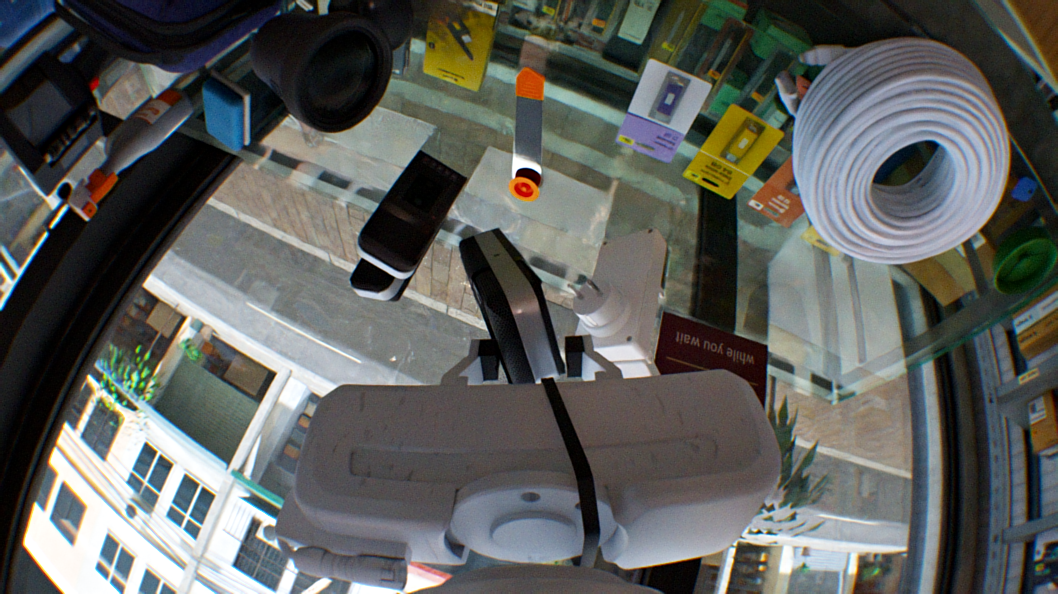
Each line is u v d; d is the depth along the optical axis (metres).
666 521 0.118
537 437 0.154
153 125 0.398
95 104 0.261
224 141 0.451
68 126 0.240
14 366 0.339
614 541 0.136
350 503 0.128
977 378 0.832
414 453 0.152
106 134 0.582
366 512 0.125
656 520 0.118
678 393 0.168
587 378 0.215
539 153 0.359
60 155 0.244
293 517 0.133
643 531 0.121
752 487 0.114
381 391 0.180
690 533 0.123
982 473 0.662
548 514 0.127
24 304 0.370
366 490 0.133
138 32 0.182
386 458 0.150
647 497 0.116
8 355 0.325
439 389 0.181
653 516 0.116
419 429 0.160
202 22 0.197
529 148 0.358
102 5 0.162
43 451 0.365
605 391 0.173
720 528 0.123
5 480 0.279
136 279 0.577
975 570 0.497
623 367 0.340
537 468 0.144
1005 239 0.208
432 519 0.124
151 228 0.613
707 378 0.173
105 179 0.347
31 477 0.328
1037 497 0.400
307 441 0.154
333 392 0.180
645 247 0.372
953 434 0.760
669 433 0.150
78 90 0.245
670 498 0.114
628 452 0.147
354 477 0.138
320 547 0.125
